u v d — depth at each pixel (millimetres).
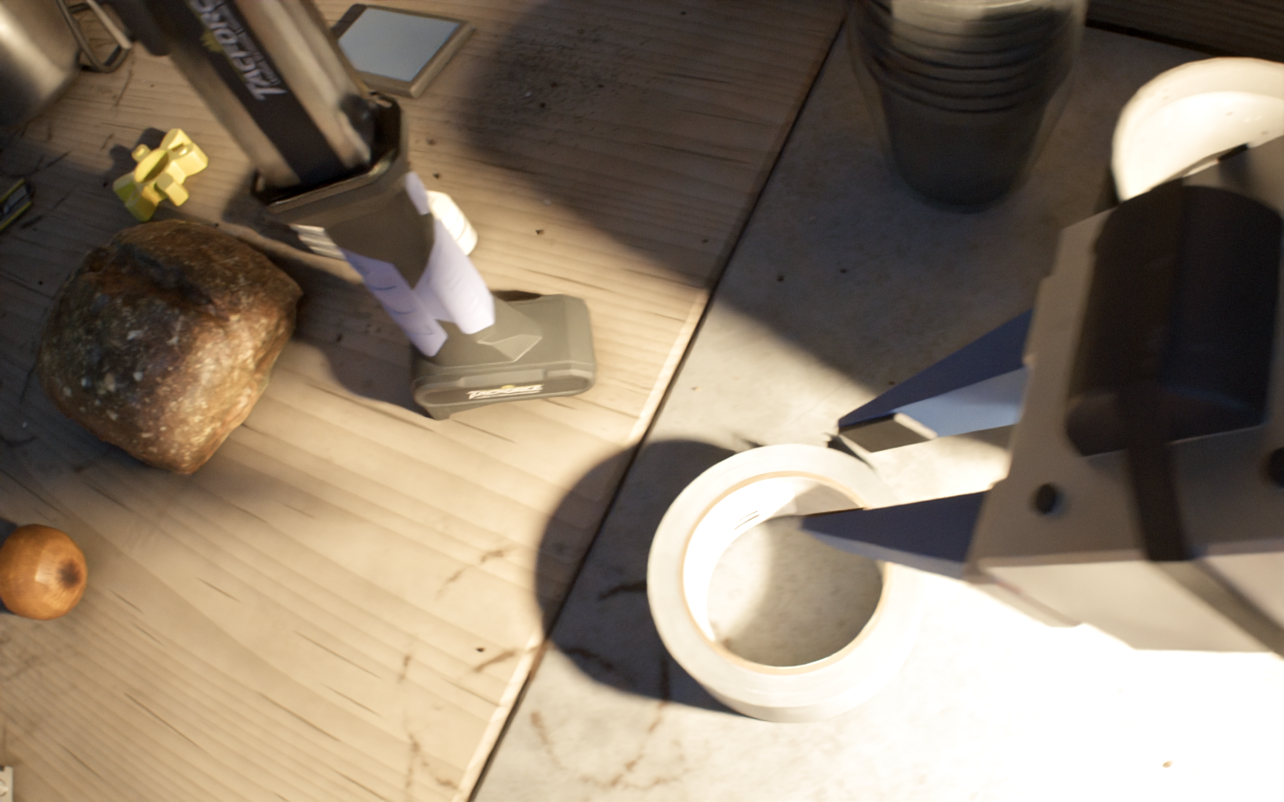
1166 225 140
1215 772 331
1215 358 127
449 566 452
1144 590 148
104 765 436
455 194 572
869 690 364
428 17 654
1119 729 350
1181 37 508
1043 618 191
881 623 351
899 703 377
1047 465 166
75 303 481
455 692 420
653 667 407
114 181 672
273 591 466
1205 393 125
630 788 383
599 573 434
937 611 392
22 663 478
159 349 471
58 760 443
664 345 486
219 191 630
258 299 501
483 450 479
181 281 488
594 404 478
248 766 422
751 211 523
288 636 452
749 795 372
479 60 631
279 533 482
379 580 456
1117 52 518
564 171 561
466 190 571
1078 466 158
